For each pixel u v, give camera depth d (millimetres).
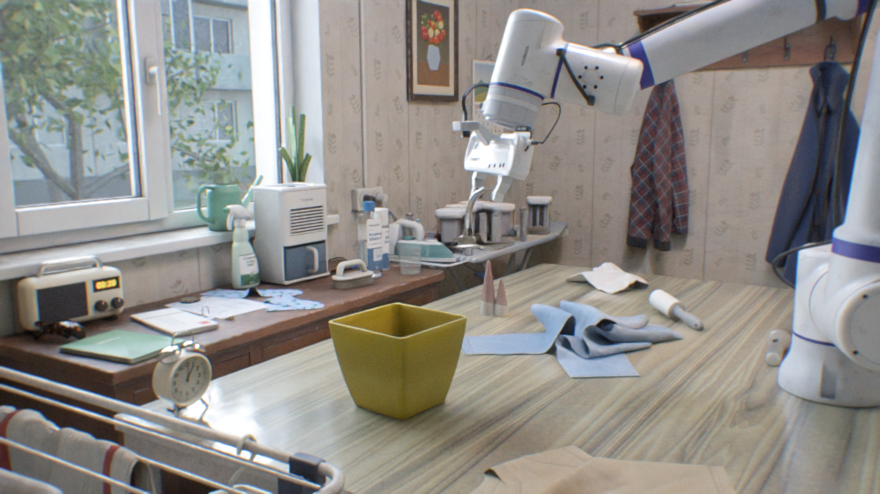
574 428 1350
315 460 1003
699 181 3409
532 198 3257
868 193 1279
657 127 3307
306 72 2640
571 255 3786
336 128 2700
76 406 1619
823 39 3063
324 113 2641
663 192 3347
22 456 1154
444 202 3335
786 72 3165
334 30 2649
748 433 1330
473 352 1781
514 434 1324
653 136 3407
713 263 3426
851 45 3016
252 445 1058
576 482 1110
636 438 1308
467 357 1753
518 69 1335
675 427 1354
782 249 3131
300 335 1982
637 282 2518
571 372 1639
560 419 1390
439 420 1387
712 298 2326
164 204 2245
